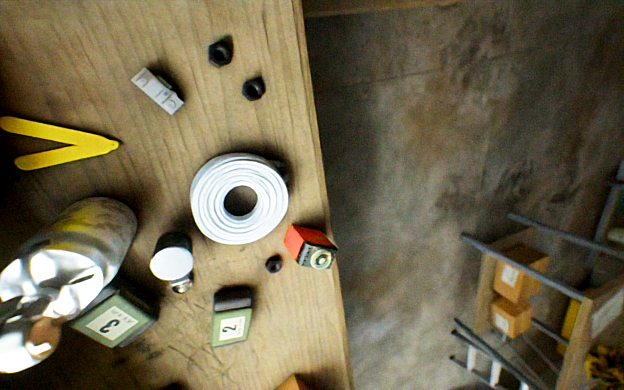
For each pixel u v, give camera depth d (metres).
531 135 2.304
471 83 1.836
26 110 0.354
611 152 2.951
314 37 1.317
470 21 1.667
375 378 2.537
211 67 0.419
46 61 0.347
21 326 0.217
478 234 2.472
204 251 0.511
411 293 2.340
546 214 2.859
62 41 0.347
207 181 0.421
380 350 2.425
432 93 1.727
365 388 2.520
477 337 2.578
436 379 3.055
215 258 0.525
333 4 1.134
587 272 3.826
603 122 2.685
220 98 0.438
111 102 0.383
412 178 1.897
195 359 0.582
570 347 1.783
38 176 0.379
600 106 2.569
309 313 0.679
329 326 0.725
